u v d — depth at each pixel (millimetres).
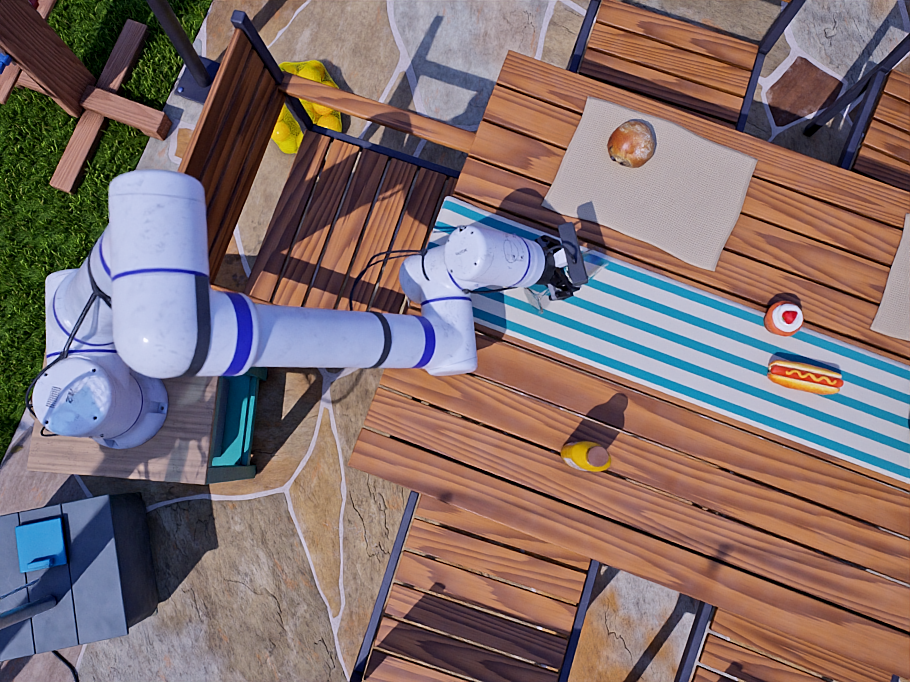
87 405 1522
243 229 2444
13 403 2349
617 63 2074
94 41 2506
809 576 1588
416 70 2533
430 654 1840
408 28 2555
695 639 1868
